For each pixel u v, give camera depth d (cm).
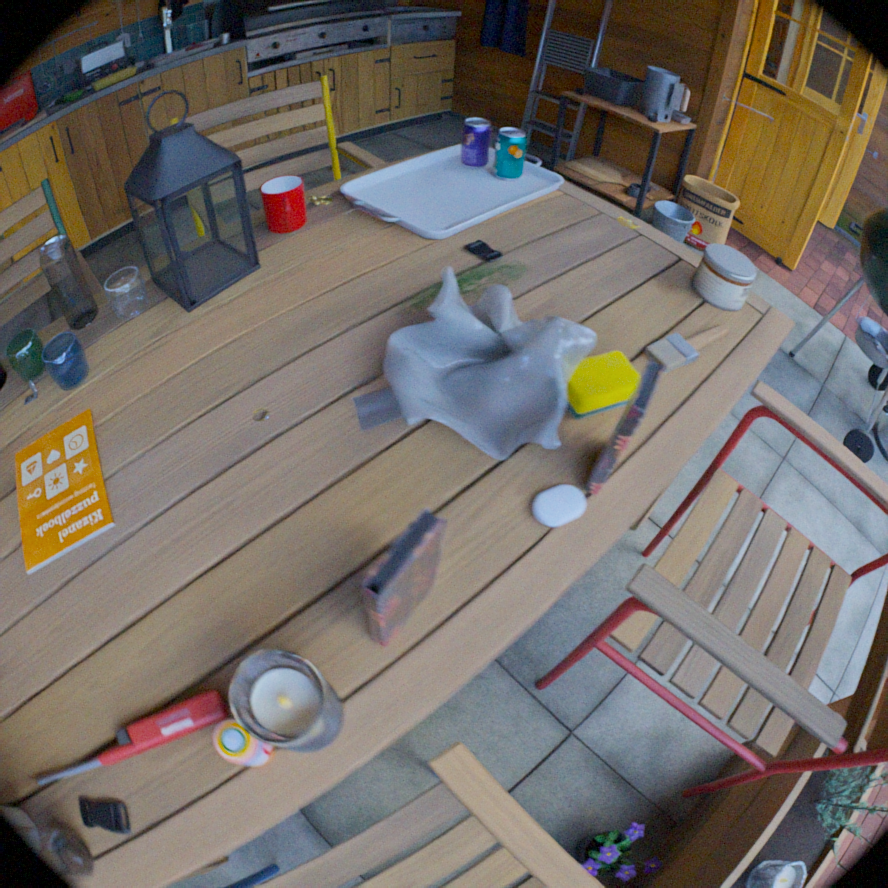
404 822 59.8
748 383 70.8
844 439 158.0
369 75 255.3
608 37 208.8
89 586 47.2
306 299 76.1
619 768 101.7
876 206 253.4
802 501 147.8
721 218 214.2
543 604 50.3
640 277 84.4
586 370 64.6
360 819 93.2
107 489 54.8
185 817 34.5
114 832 30.9
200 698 40.4
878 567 77.1
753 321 80.5
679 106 192.6
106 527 51.3
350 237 86.9
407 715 43.2
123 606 46.5
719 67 175.6
